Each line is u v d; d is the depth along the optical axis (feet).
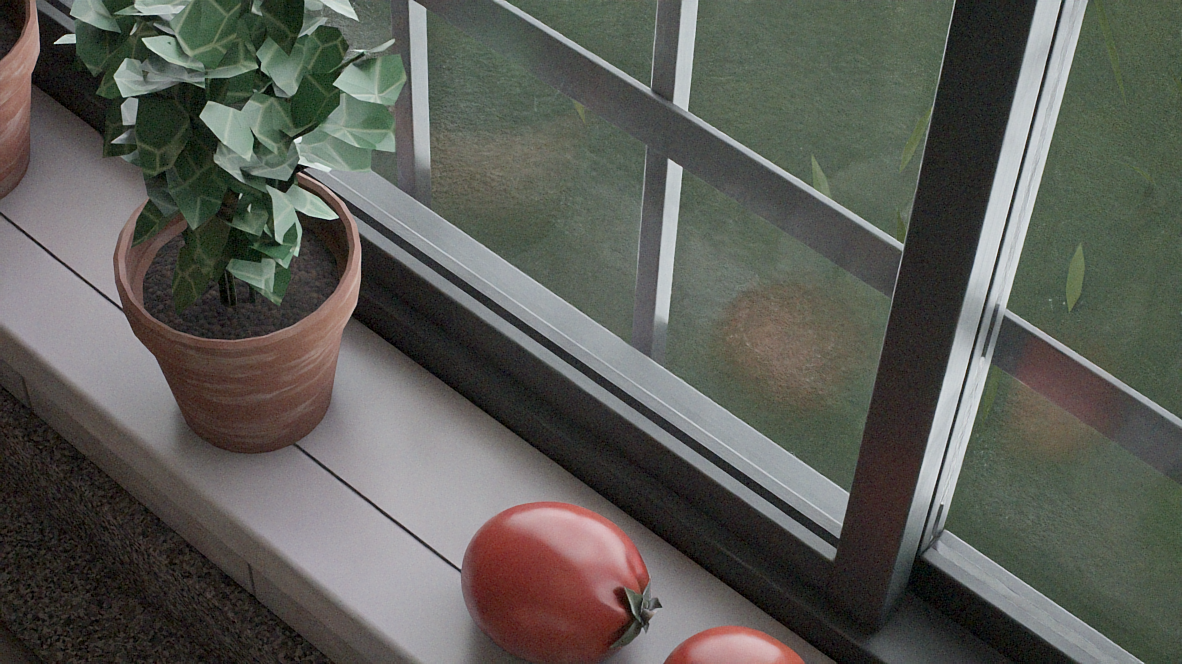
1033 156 1.875
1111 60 8.393
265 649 2.945
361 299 2.664
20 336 2.661
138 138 2.086
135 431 2.573
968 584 2.317
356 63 2.080
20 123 2.745
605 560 2.279
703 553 2.463
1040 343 2.170
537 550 2.276
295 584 2.484
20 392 3.153
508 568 2.282
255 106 2.114
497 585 2.287
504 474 2.553
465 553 2.361
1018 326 2.178
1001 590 2.313
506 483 2.545
